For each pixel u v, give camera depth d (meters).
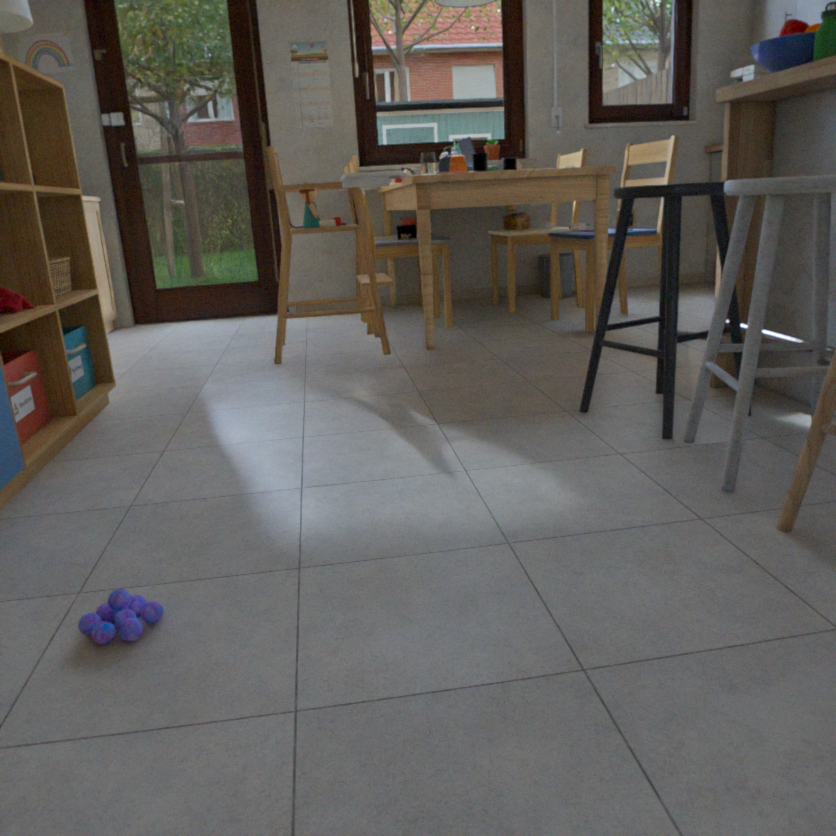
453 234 4.604
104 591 1.266
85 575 1.328
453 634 1.082
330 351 3.288
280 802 0.787
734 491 1.524
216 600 1.217
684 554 1.275
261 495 1.662
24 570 1.359
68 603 1.231
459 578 1.243
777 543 1.290
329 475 1.761
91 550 1.429
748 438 1.838
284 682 0.993
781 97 1.987
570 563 1.270
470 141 3.854
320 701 0.950
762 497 1.485
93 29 4.030
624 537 1.353
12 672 1.044
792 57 1.824
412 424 2.127
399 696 0.951
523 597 1.171
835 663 0.954
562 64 4.393
